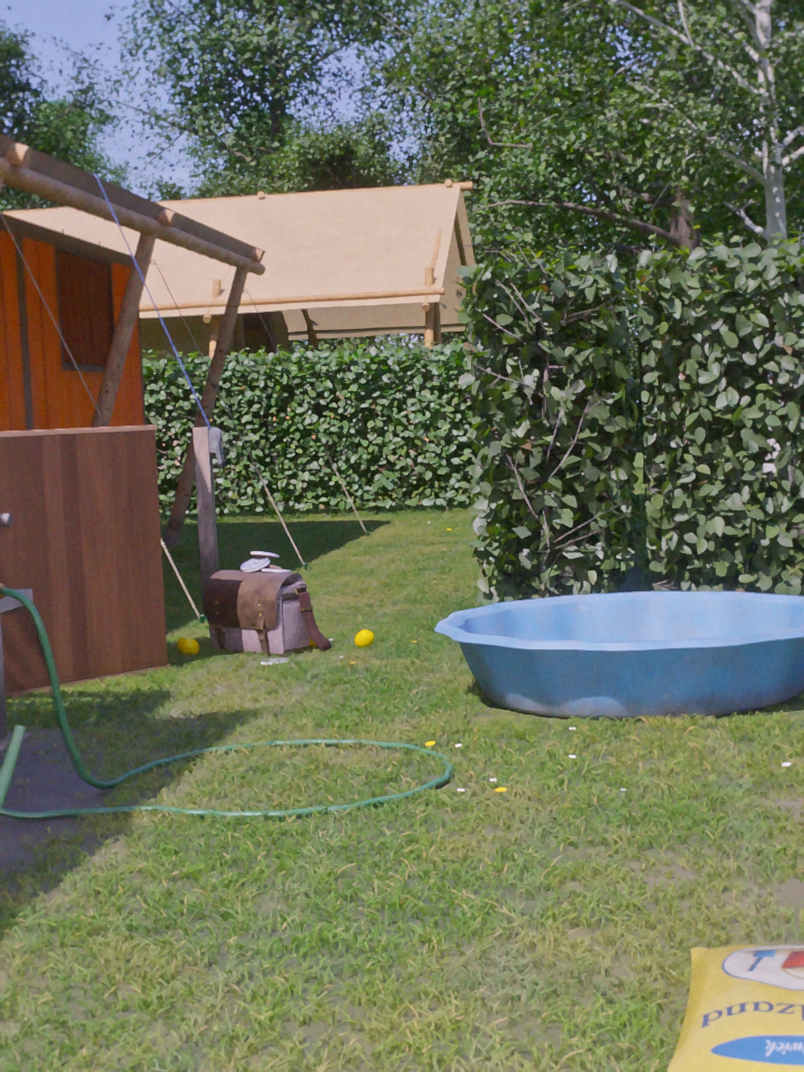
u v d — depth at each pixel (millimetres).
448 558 8946
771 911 2538
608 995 2208
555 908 2579
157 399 13651
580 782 3474
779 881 2727
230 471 13982
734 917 2502
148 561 5327
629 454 6606
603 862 2869
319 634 5643
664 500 5966
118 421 10444
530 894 2698
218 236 10007
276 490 13796
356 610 6753
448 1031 2097
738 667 4141
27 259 8908
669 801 3274
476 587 7264
